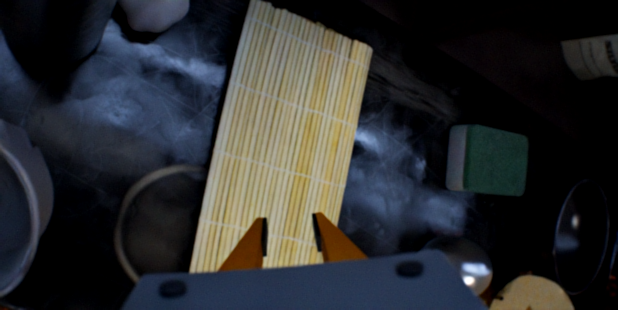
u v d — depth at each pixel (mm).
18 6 159
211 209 347
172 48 341
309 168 388
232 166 356
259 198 366
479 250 409
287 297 97
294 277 107
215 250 348
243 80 357
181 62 345
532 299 415
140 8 297
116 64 322
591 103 578
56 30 196
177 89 344
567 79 547
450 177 463
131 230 329
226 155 352
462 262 399
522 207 535
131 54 327
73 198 308
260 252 197
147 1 294
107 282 319
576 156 597
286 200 378
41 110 297
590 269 521
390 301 92
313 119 390
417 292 94
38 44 219
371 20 420
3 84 283
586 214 545
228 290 102
